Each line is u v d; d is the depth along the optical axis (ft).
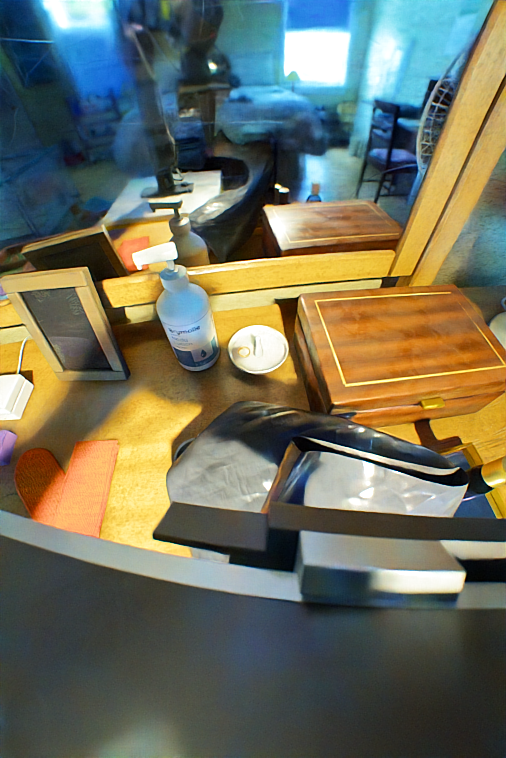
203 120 0.780
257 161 0.910
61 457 1.126
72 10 0.525
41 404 1.286
